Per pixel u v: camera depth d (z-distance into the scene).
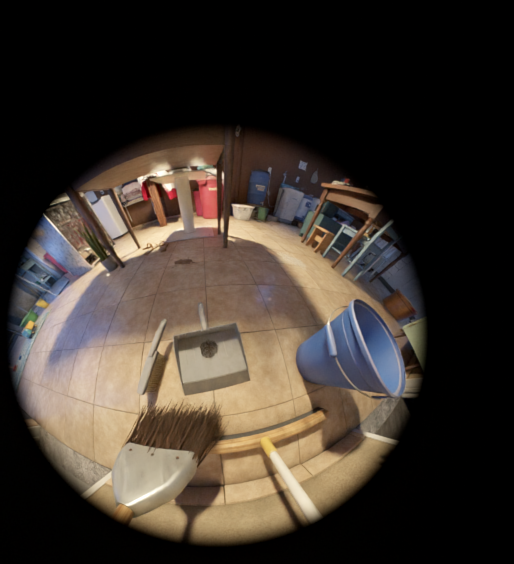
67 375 0.295
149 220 1.718
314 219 0.693
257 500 0.110
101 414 0.249
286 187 1.017
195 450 0.128
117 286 0.573
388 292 0.803
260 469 0.193
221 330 0.397
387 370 0.103
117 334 0.404
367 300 0.557
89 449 0.171
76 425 0.202
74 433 0.183
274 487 0.133
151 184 0.698
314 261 0.749
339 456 0.133
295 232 1.321
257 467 0.197
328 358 0.191
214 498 0.128
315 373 0.244
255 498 0.116
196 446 0.136
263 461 0.206
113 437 0.218
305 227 1.020
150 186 0.719
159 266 0.634
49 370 0.288
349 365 0.133
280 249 0.786
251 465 0.202
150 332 0.406
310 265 0.692
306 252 0.841
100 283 0.631
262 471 0.189
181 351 0.368
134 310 0.462
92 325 0.433
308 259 0.752
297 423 0.222
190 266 0.606
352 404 0.242
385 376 0.102
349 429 0.199
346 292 0.565
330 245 0.693
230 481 0.179
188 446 0.135
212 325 0.415
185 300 0.475
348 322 0.142
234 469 0.199
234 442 0.211
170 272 0.587
